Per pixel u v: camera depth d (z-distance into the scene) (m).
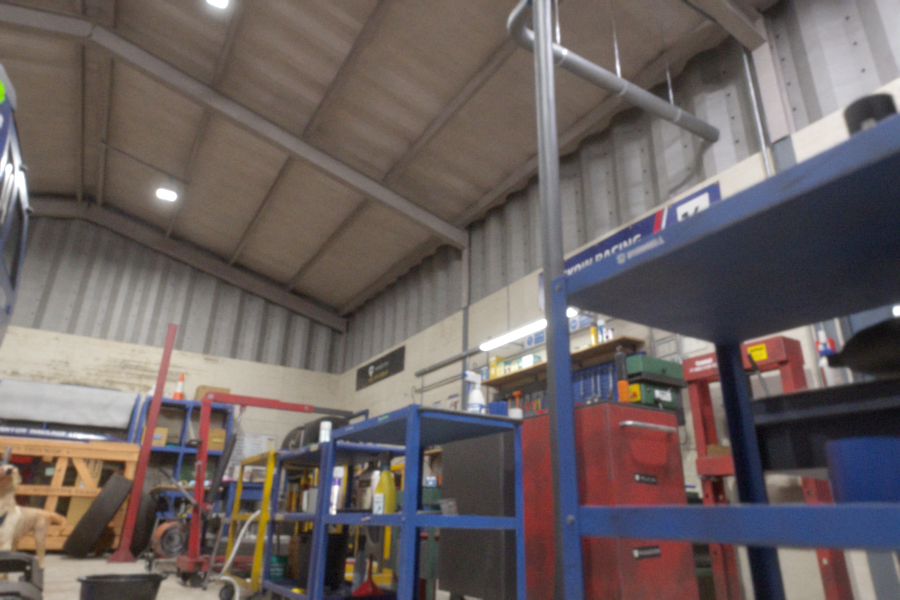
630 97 4.434
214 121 7.751
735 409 1.126
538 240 6.821
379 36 5.936
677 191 5.177
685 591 2.362
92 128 8.577
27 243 9.694
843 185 0.622
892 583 3.189
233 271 11.122
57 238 9.989
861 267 0.809
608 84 4.314
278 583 3.181
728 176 4.662
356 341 11.420
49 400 8.559
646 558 2.312
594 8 5.178
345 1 5.709
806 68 4.347
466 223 8.379
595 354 5.422
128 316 10.158
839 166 0.609
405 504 1.917
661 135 5.444
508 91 6.155
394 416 2.139
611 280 0.875
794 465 1.113
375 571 4.782
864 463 0.561
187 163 8.787
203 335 10.616
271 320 11.435
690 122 4.711
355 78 6.543
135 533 7.279
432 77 6.228
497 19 5.460
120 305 10.077
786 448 1.132
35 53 6.986
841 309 0.960
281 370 11.101
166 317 10.471
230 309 11.025
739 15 4.465
